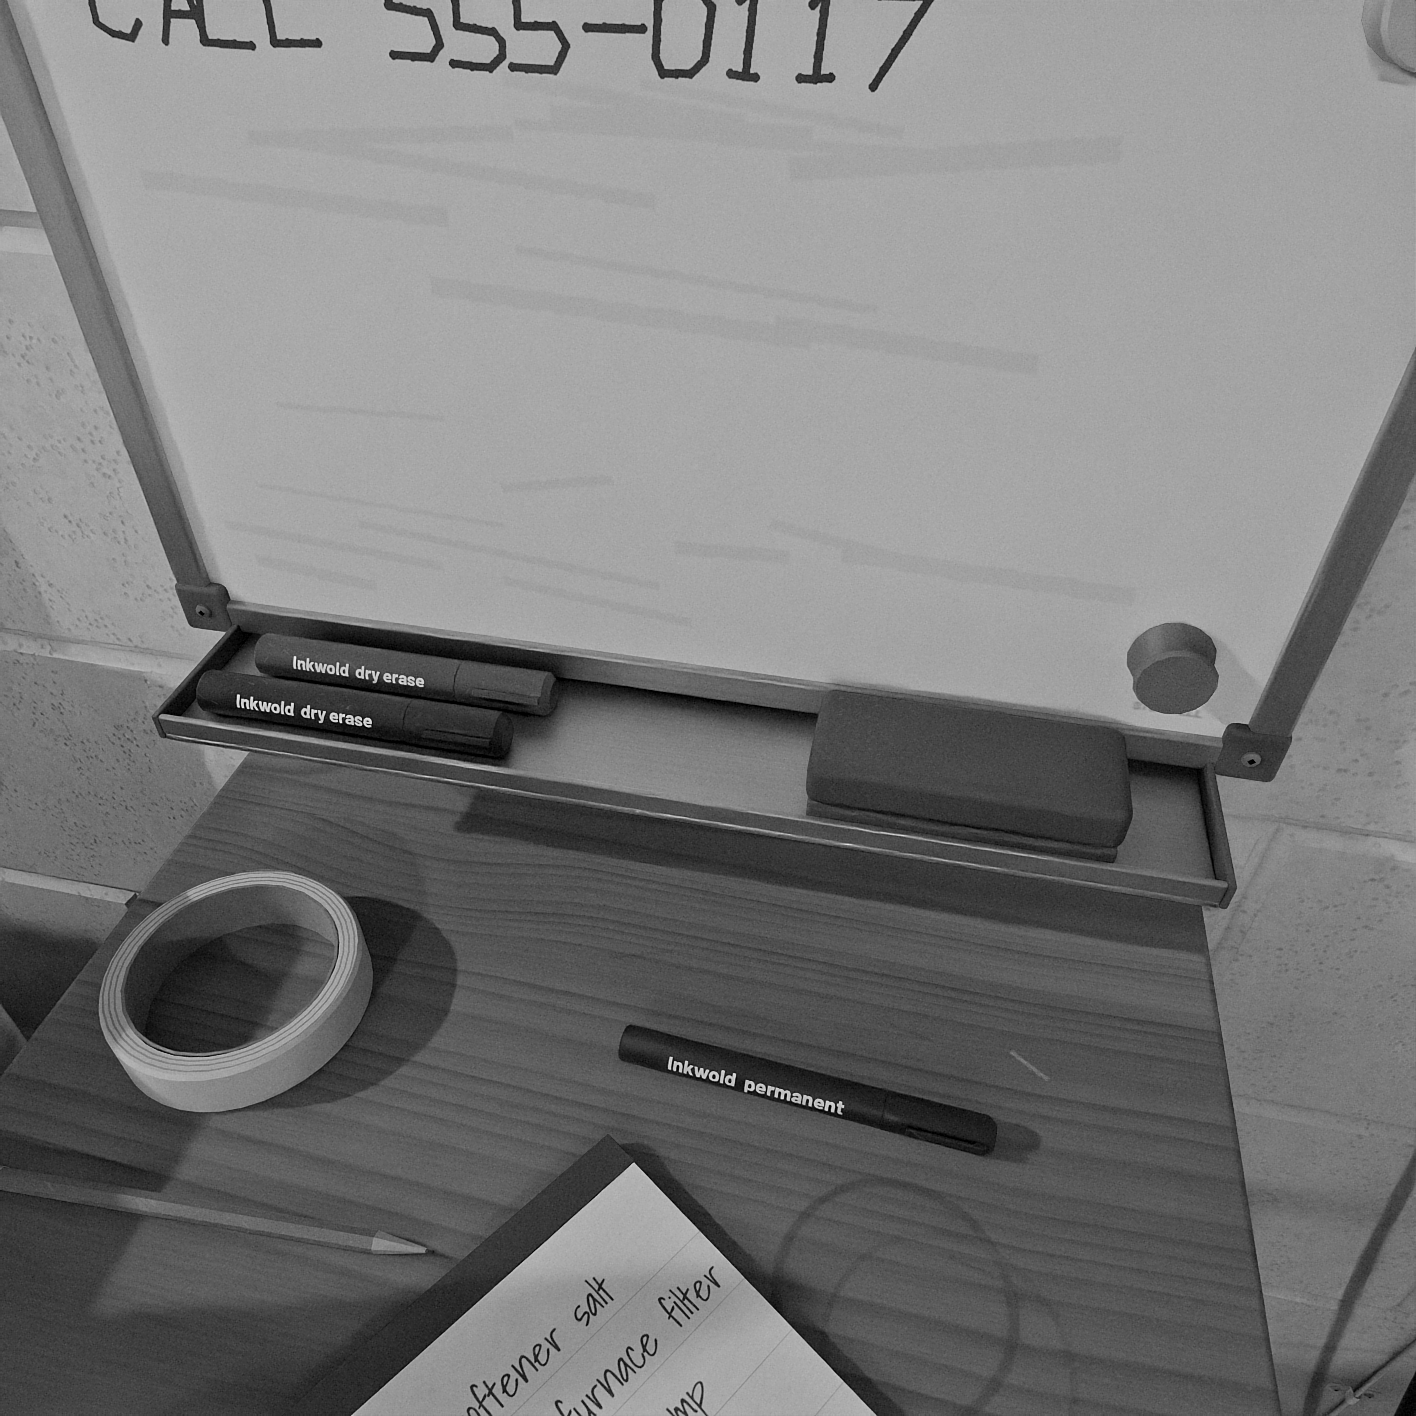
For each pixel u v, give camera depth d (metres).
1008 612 0.395
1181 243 0.306
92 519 0.476
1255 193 0.294
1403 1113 0.554
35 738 0.587
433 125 0.327
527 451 0.393
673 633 0.433
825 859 0.490
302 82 0.326
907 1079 0.409
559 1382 0.325
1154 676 0.378
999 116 0.295
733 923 0.462
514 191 0.334
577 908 0.468
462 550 0.428
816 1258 0.360
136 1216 0.368
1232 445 0.339
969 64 0.288
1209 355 0.323
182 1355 0.337
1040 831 0.382
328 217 0.352
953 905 0.471
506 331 0.365
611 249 0.340
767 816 0.394
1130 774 0.423
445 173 0.335
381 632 0.461
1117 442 0.346
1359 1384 0.754
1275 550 0.359
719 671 0.438
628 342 0.358
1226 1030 0.541
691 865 0.486
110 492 0.463
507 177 0.332
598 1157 0.377
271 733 0.423
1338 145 0.283
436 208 0.343
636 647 0.442
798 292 0.336
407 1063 0.412
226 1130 0.391
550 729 0.440
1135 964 0.448
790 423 0.365
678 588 0.419
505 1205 0.372
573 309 0.355
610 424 0.379
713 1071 0.399
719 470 0.382
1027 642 0.402
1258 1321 0.347
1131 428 0.342
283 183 0.348
